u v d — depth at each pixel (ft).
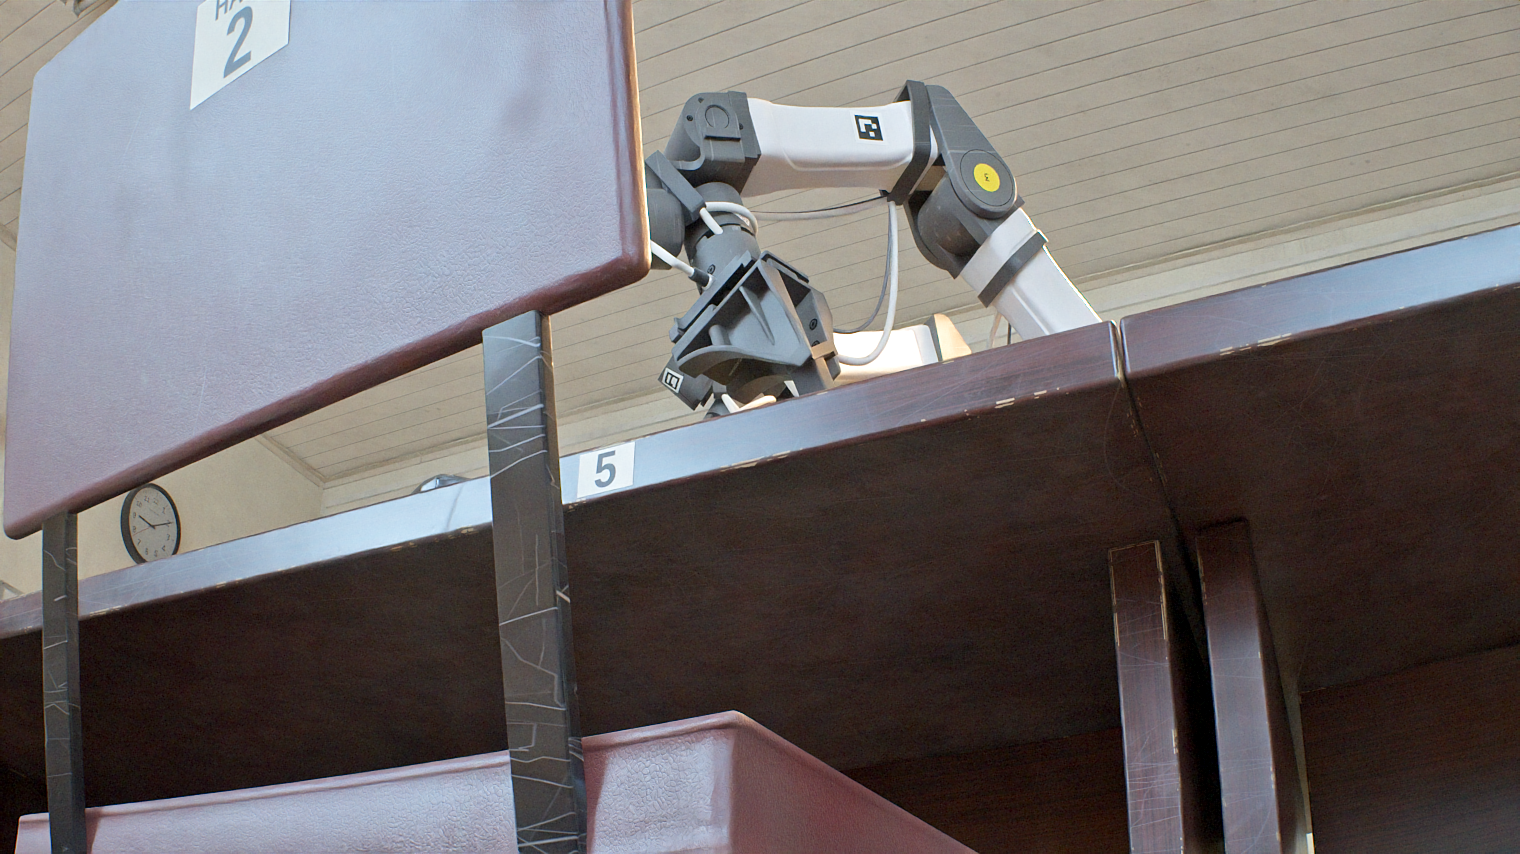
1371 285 2.144
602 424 17.537
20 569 13.894
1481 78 12.109
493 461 1.443
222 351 1.703
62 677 1.823
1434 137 12.907
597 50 1.450
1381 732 3.472
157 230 1.834
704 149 3.505
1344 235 14.025
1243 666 2.598
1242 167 13.520
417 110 1.580
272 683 3.652
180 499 16.632
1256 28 11.853
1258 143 13.194
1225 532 2.725
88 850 1.774
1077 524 2.749
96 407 1.851
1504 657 3.381
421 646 3.361
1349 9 11.538
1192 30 11.938
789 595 3.050
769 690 3.571
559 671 1.359
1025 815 3.848
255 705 3.827
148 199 1.862
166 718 3.999
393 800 1.482
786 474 2.579
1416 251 2.128
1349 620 3.207
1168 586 2.829
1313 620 3.201
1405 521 2.744
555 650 1.365
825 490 2.631
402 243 1.555
